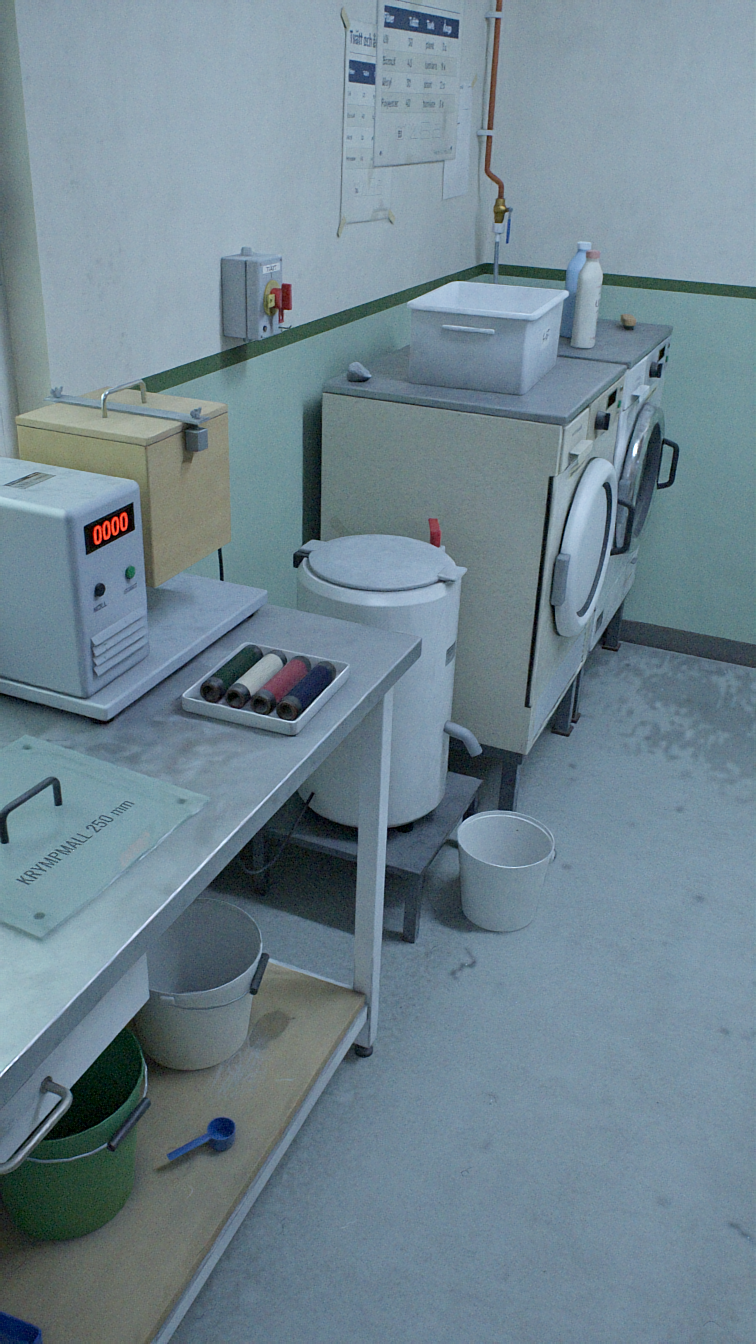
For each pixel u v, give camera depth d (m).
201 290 2.161
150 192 1.950
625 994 2.400
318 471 2.814
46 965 1.130
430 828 2.574
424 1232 1.882
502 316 2.479
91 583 1.480
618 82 3.275
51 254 1.754
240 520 2.496
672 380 3.554
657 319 3.498
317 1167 1.989
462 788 2.728
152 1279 1.612
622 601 3.745
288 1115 1.879
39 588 1.479
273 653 1.687
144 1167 1.778
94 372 1.914
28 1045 1.036
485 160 3.352
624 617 3.946
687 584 3.805
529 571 2.587
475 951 2.505
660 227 3.388
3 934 1.169
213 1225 1.691
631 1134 2.075
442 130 3.068
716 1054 2.257
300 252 2.490
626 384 2.971
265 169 2.281
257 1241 1.857
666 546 3.781
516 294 2.827
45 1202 1.607
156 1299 1.585
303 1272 1.811
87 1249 1.650
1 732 1.530
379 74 2.648
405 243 3.013
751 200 3.260
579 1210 1.929
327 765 2.452
